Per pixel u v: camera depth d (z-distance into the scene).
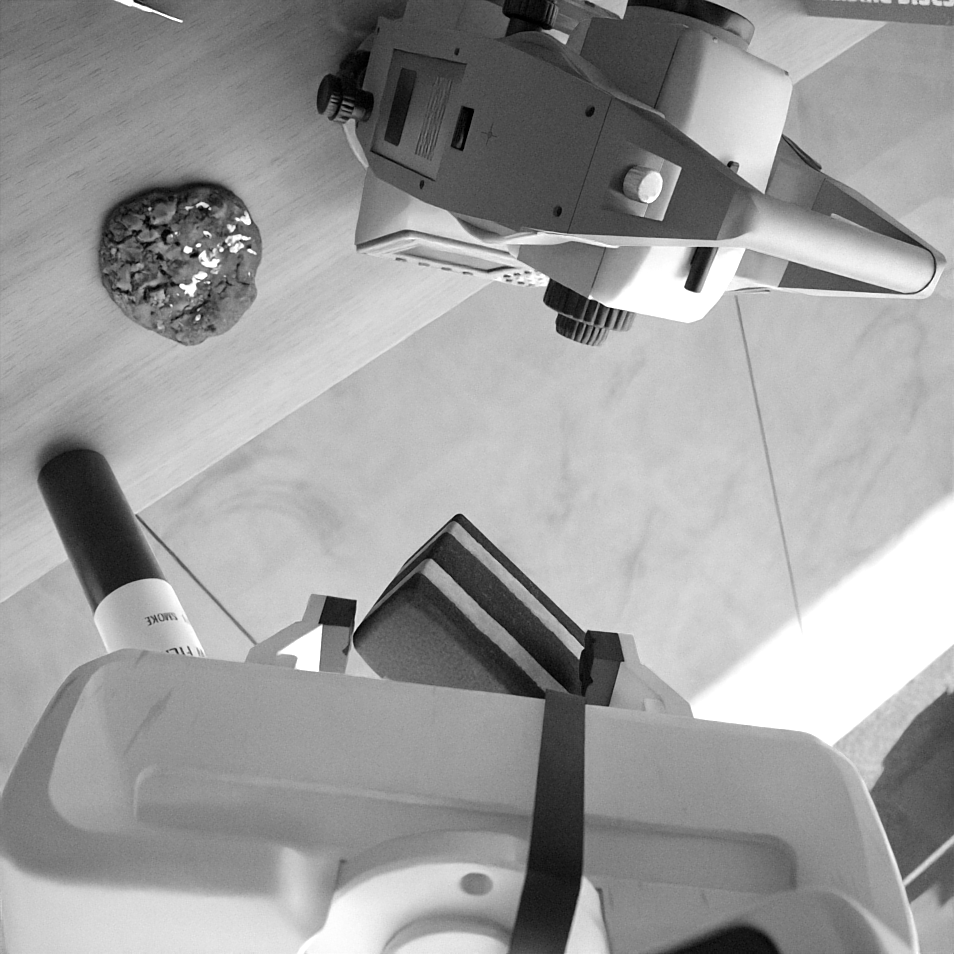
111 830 0.163
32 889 0.152
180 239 0.478
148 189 0.475
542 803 0.175
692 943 0.108
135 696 0.200
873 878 0.183
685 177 0.266
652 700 0.238
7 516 0.521
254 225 0.504
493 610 0.267
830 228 0.274
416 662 0.252
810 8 0.627
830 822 0.196
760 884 0.181
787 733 0.223
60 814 0.160
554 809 0.173
